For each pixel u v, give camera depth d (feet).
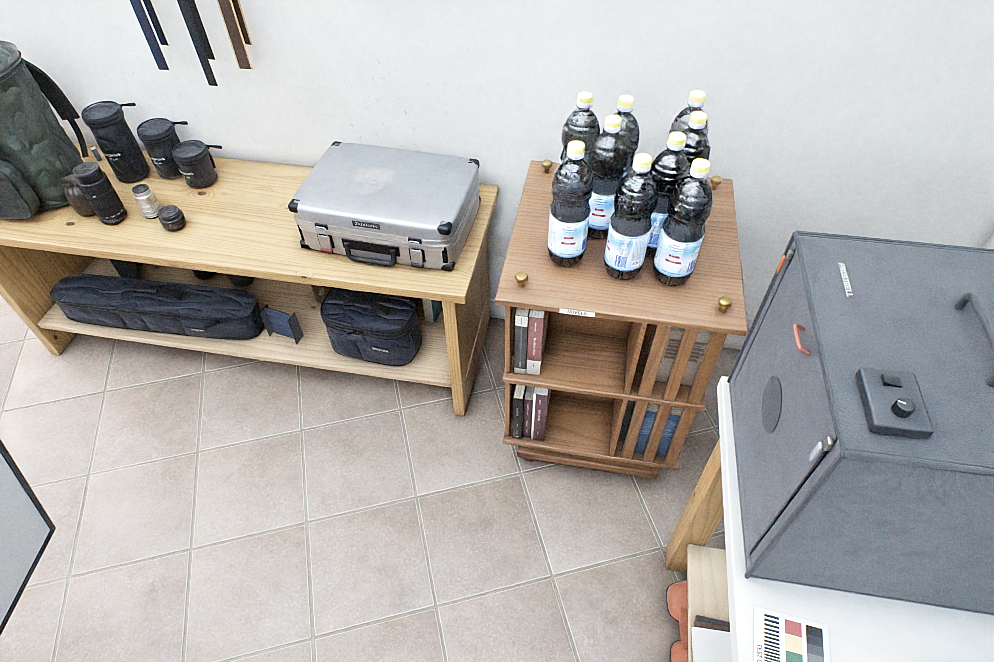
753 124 5.033
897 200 5.297
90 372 6.850
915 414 2.217
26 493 2.560
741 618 2.947
